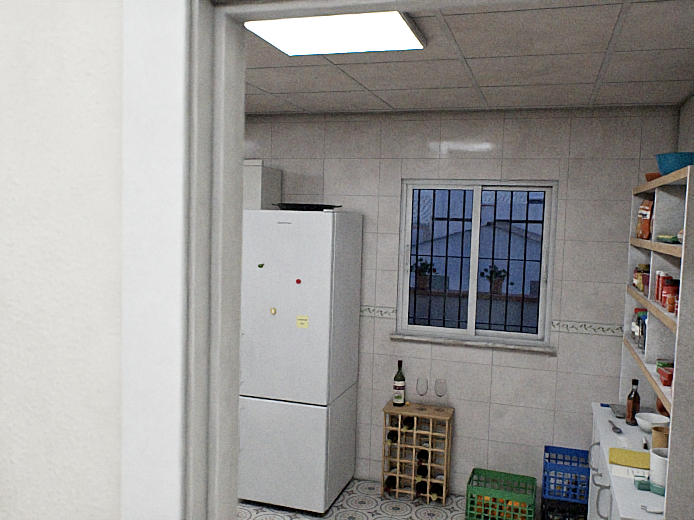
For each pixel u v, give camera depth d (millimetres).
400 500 4101
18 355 683
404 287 4255
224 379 656
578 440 3956
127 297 623
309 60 2869
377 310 4302
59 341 665
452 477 4216
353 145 4280
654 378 2332
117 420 649
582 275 3887
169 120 596
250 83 3413
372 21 2182
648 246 2588
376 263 4284
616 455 2532
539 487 4047
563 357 3952
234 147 651
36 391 679
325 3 586
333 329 3790
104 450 657
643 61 2708
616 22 2196
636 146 3750
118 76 623
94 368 654
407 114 4155
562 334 3945
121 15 617
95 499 664
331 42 2461
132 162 611
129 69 606
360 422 4391
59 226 656
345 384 4084
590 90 3325
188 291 615
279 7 600
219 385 647
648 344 2578
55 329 666
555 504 3680
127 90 608
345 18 2158
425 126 4123
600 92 3370
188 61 593
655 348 2571
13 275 679
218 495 657
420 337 4174
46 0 643
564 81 3136
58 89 646
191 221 609
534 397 4021
